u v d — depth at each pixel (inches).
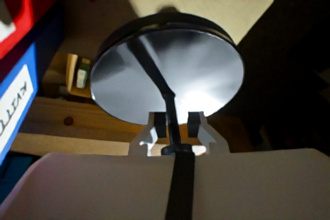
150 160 3.53
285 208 2.60
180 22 3.80
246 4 9.63
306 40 47.74
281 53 51.42
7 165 9.44
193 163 3.34
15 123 5.12
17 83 4.85
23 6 4.44
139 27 3.84
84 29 9.44
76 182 3.17
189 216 2.39
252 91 68.31
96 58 4.61
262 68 56.68
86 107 11.93
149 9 9.20
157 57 4.49
